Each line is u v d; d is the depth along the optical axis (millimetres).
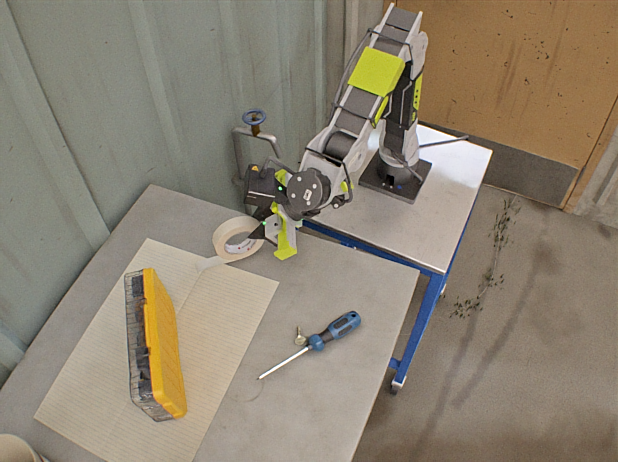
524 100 1773
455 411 1561
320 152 808
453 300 1831
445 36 1717
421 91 1951
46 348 825
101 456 706
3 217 720
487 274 1899
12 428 725
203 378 796
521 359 1666
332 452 718
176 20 1000
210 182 1400
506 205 2123
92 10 759
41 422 736
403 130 1009
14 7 603
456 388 1612
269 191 801
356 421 749
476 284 1872
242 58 1342
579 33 1466
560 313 1775
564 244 1982
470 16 1612
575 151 1833
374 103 786
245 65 1373
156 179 1134
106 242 977
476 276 1895
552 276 1883
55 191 825
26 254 795
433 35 1735
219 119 1334
